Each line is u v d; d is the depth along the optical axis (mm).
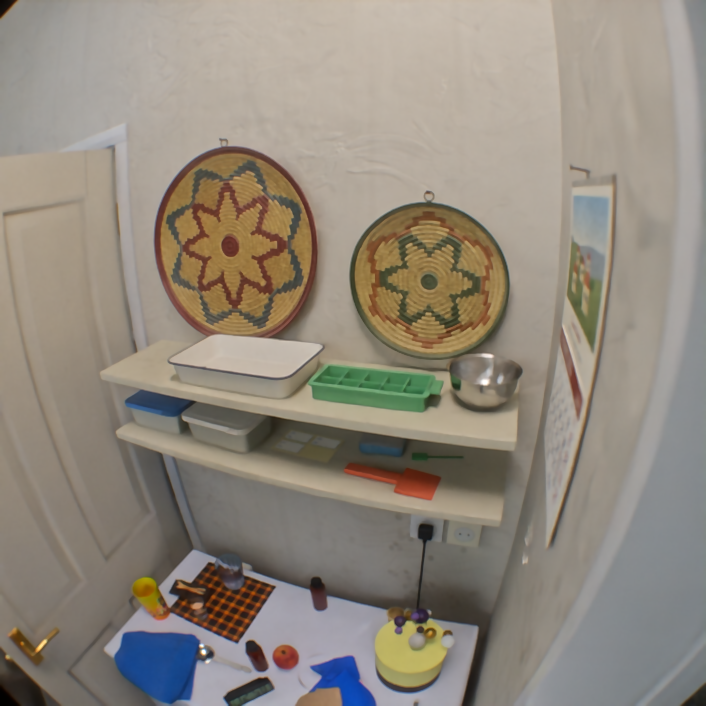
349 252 851
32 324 786
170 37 783
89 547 942
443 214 754
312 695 799
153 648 863
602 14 248
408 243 801
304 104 766
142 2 760
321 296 903
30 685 1008
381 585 1171
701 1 103
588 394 368
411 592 1145
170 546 1302
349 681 830
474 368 782
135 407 939
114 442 1075
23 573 703
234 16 726
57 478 858
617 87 255
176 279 993
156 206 959
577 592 276
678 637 225
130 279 1049
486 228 752
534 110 645
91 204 908
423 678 784
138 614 984
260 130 813
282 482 803
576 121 474
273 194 847
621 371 278
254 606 1076
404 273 821
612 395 296
